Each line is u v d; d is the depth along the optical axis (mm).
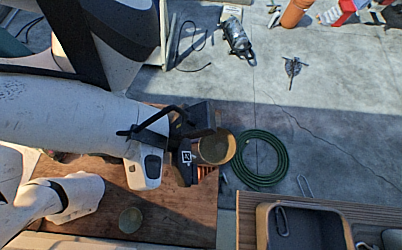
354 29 2207
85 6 108
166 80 1798
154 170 179
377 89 1855
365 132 1653
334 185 1453
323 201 453
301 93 1798
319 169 1500
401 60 2030
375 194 1437
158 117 146
